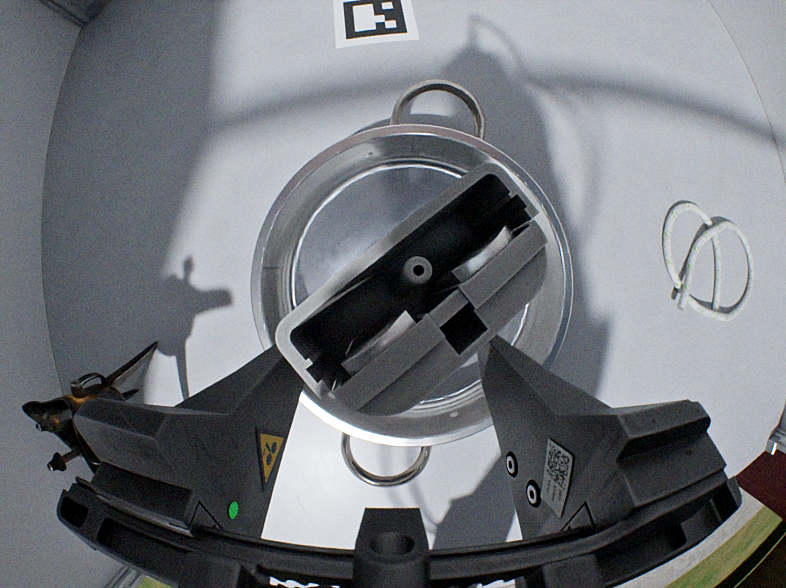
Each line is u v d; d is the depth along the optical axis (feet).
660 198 0.932
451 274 0.288
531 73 0.917
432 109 0.943
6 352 0.756
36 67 0.700
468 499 1.041
